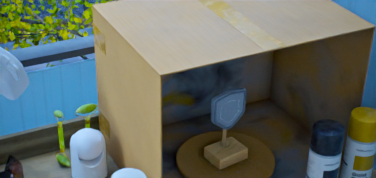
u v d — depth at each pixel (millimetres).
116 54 1349
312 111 1622
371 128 1353
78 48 1520
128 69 1304
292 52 1643
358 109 1388
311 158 1352
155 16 1375
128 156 1430
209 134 1597
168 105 1643
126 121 1388
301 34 1315
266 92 1778
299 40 1291
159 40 1279
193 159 1509
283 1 1458
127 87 1334
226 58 1221
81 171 1446
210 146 1505
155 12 1393
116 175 1180
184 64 1197
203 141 1572
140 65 1239
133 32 1308
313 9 1423
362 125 1353
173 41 1277
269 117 1707
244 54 1236
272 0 1461
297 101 1672
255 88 1752
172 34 1303
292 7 1430
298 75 1642
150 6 1420
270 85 1771
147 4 1428
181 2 1442
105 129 1538
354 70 1443
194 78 1641
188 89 1648
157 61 1205
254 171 1475
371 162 1404
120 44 1313
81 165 1438
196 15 1384
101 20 1386
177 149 1578
